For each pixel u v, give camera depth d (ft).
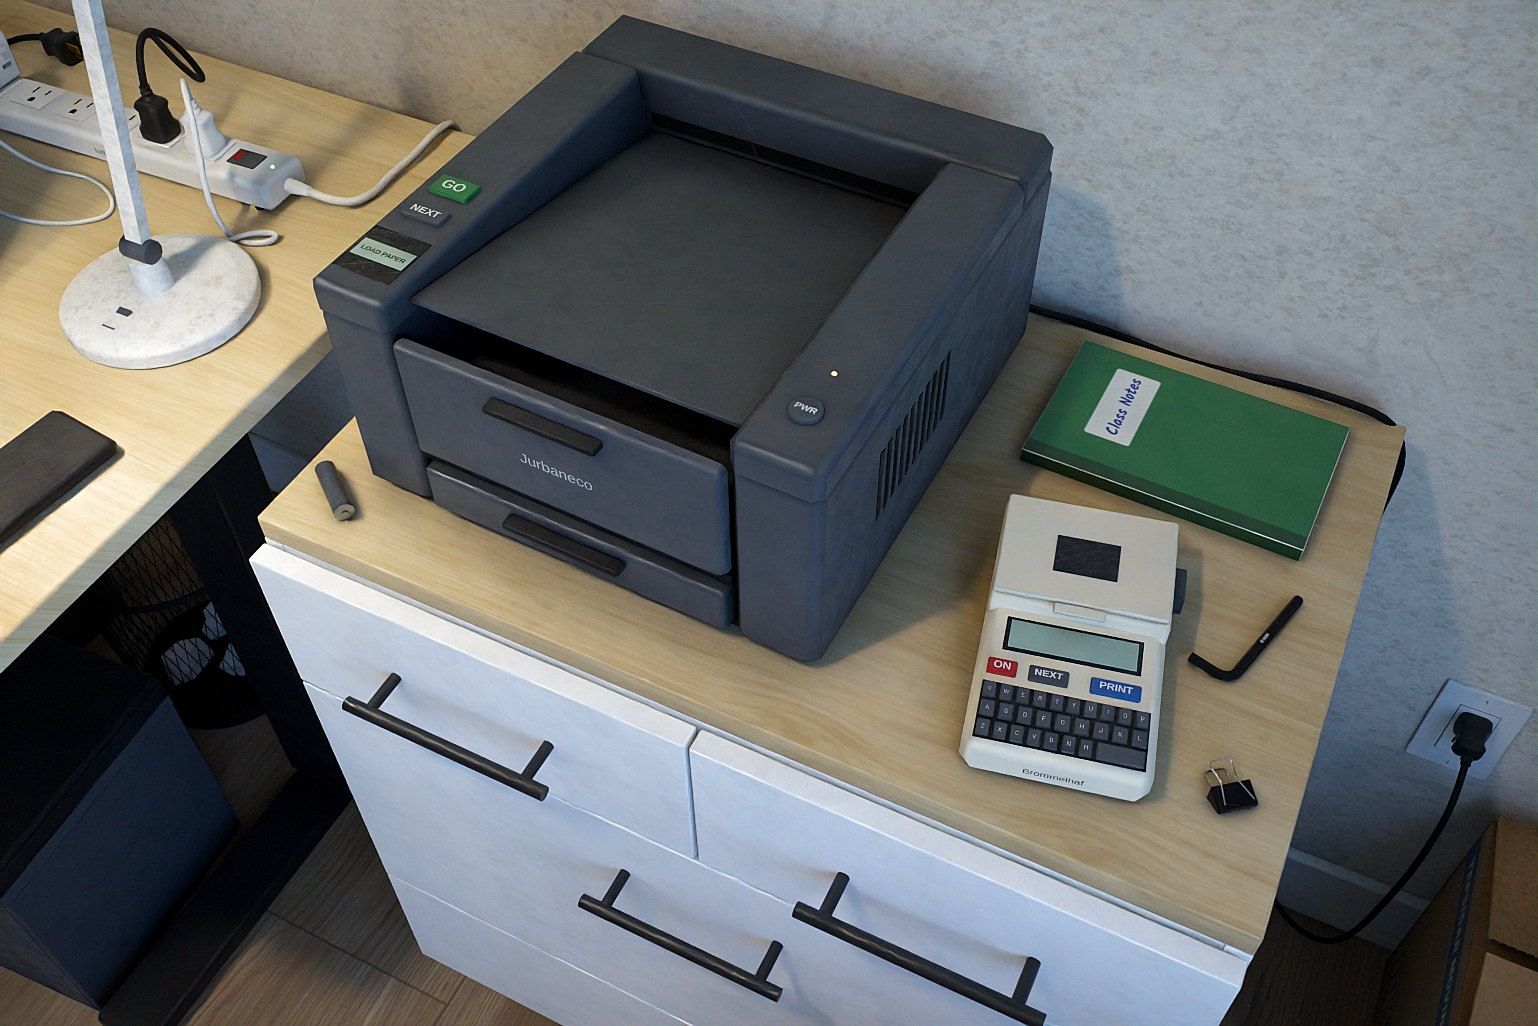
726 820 3.066
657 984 3.987
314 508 3.265
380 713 3.252
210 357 3.509
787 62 3.365
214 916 4.999
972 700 2.807
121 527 3.158
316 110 4.219
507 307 2.867
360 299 2.831
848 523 2.745
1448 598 3.846
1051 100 3.355
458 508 3.165
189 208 3.909
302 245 3.797
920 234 2.930
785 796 2.867
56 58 4.422
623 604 3.073
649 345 2.798
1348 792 4.588
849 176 3.274
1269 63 3.054
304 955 5.032
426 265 2.901
